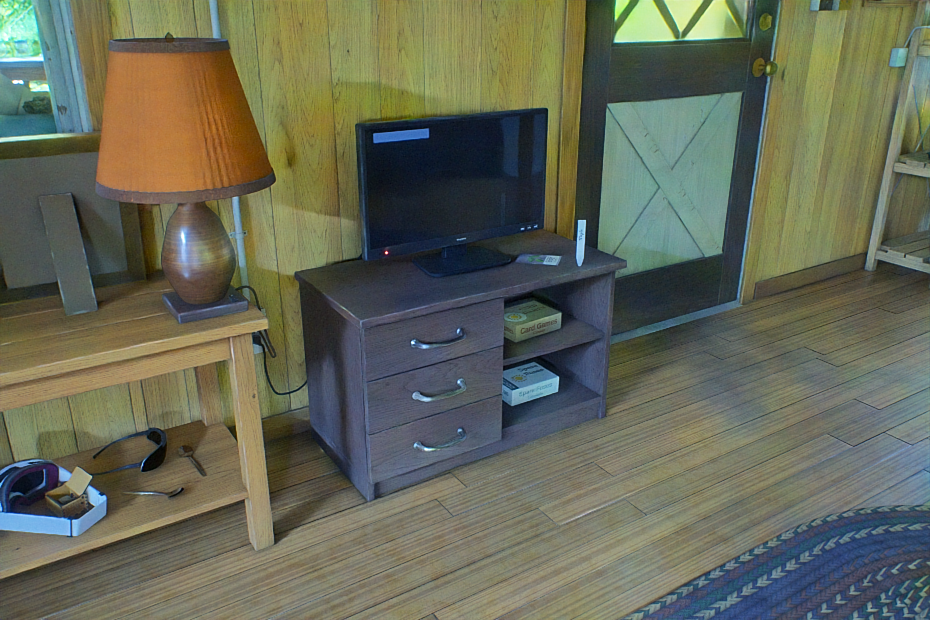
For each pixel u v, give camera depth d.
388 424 1.878
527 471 2.072
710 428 2.284
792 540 1.804
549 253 2.193
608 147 2.593
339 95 2.014
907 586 1.667
